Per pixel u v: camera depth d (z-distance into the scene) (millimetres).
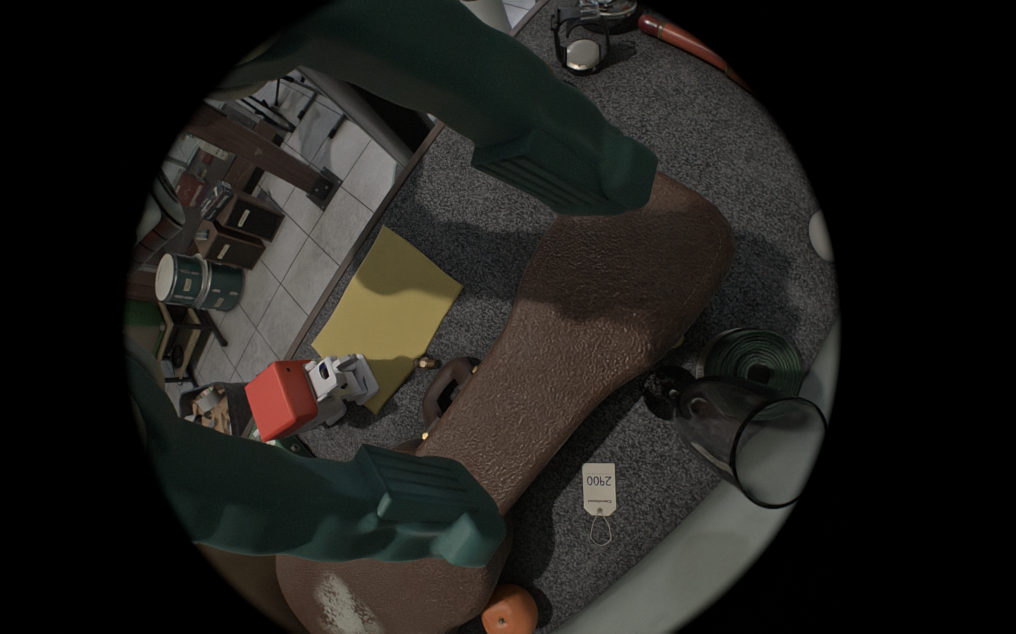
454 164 416
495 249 390
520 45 53
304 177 1372
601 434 338
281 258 1616
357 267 455
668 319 233
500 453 267
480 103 54
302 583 330
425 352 412
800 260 281
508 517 343
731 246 221
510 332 272
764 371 257
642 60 343
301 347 482
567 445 348
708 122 317
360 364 438
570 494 344
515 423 265
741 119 304
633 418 329
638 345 239
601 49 343
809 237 277
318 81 585
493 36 50
